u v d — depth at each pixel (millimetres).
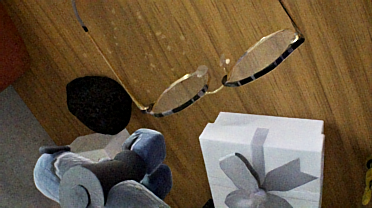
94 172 91
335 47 214
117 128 303
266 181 252
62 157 102
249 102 268
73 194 92
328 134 253
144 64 292
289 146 228
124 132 348
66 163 100
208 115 294
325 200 292
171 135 328
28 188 392
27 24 327
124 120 298
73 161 100
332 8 201
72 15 295
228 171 255
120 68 307
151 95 309
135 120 338
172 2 247
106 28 287
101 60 311
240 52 247
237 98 271
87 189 91
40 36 328
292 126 250
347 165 262
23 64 348
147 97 313
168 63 281
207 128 265
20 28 335
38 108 403
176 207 396
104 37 294
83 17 291
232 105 277
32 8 311
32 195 394
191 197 372
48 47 332
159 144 142
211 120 296
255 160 245
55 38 321
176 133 324
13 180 380
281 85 248
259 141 239
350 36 206
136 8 263
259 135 245
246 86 261
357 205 280
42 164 102
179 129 319
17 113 402
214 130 261
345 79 223
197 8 241
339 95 232
